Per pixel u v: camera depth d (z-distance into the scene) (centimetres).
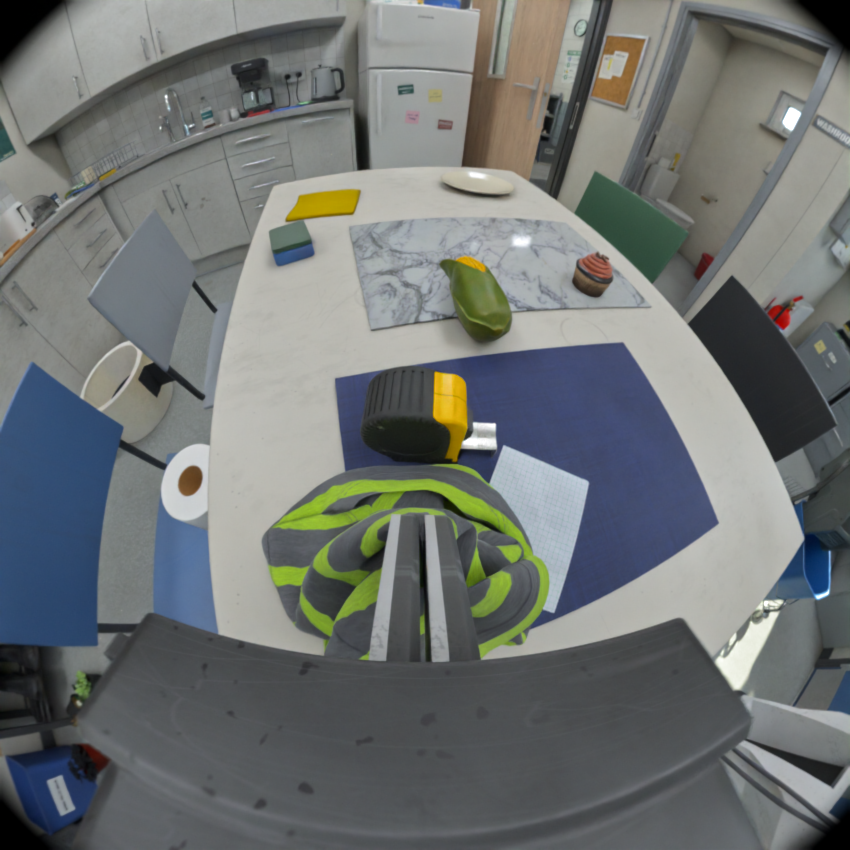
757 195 69.8
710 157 146.2
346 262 40.5
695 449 28.8
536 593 13.1
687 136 149.7
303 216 48.3
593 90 122.6
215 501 23.1
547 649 19.2
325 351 31.7
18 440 17.7
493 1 58.0
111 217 89.1
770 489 26.6
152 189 91.6
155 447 98.7
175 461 30.1
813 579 51.3
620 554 22.7
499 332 29.4
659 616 20.1
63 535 23.0
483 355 32.2
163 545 43.6
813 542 58.6
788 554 21.9
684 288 192.6
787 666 57.7
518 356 32.5
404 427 20.2
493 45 81.6
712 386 34.5
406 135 117.1
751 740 10.8
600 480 26.0
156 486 91.1
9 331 39.6
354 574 17.1
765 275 86.0
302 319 34.1
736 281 41.3
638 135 116.6
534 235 48.6
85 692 39.0
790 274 74.3
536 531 23.5
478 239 45.4
